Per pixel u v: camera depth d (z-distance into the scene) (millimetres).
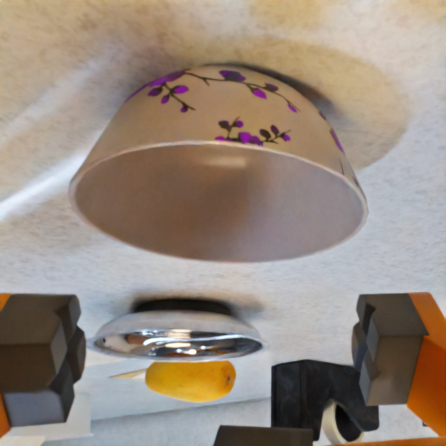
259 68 190
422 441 65
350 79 198
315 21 171
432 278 432
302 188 227
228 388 656
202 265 377
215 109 153
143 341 513
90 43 175
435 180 275
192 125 148
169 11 164
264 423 1206
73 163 243
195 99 156
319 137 169
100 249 340
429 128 230
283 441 60
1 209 282
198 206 228
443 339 97
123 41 175
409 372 102
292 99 172
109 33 171
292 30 174
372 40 180
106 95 199
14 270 368
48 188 263
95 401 1119
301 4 164
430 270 413
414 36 179
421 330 99
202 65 187
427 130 232
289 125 160
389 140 238
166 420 1395
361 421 827
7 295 92
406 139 238
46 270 371
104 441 1520
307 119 170
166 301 445
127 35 172
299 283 427
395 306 105
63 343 89
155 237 217
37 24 166
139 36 173
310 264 386
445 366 95
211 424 1299
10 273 373
